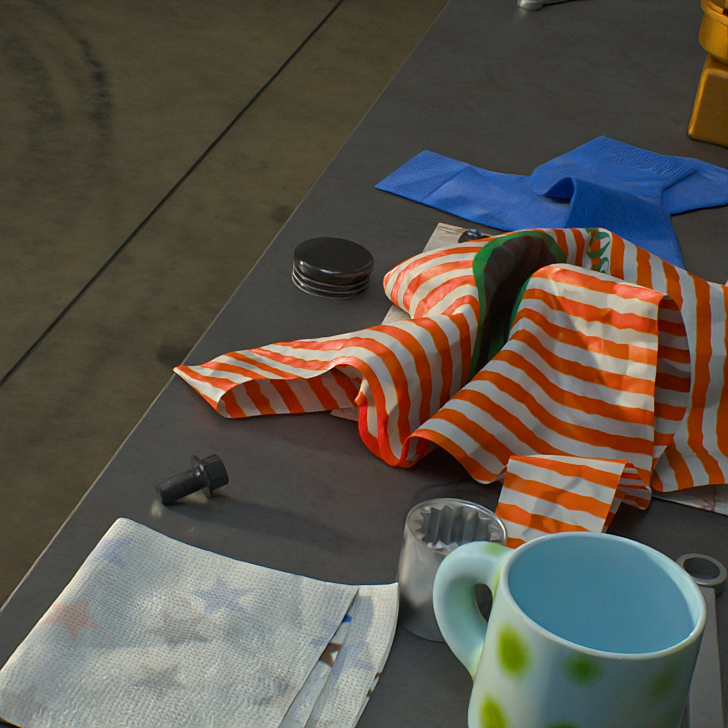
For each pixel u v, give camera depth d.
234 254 3.170
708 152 1.485
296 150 3.549
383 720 0.874
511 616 0.805
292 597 0.932
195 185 3.369
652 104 1.553
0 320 2.890
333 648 0.907
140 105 3.627
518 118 1.492
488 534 0.932
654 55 1.649
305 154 3.540
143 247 3.148
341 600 0.930
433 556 0.905
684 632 0.842
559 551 0.858
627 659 0.785
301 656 0.897
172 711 0.853
